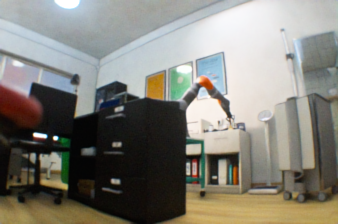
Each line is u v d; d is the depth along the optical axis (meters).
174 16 3.862
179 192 1.314
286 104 1.597
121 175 1.198
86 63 5.172
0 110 0.330
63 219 0.993
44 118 1.341
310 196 1.538
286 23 2.558
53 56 4.404
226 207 1.513
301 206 1.241
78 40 4.574
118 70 4.832
